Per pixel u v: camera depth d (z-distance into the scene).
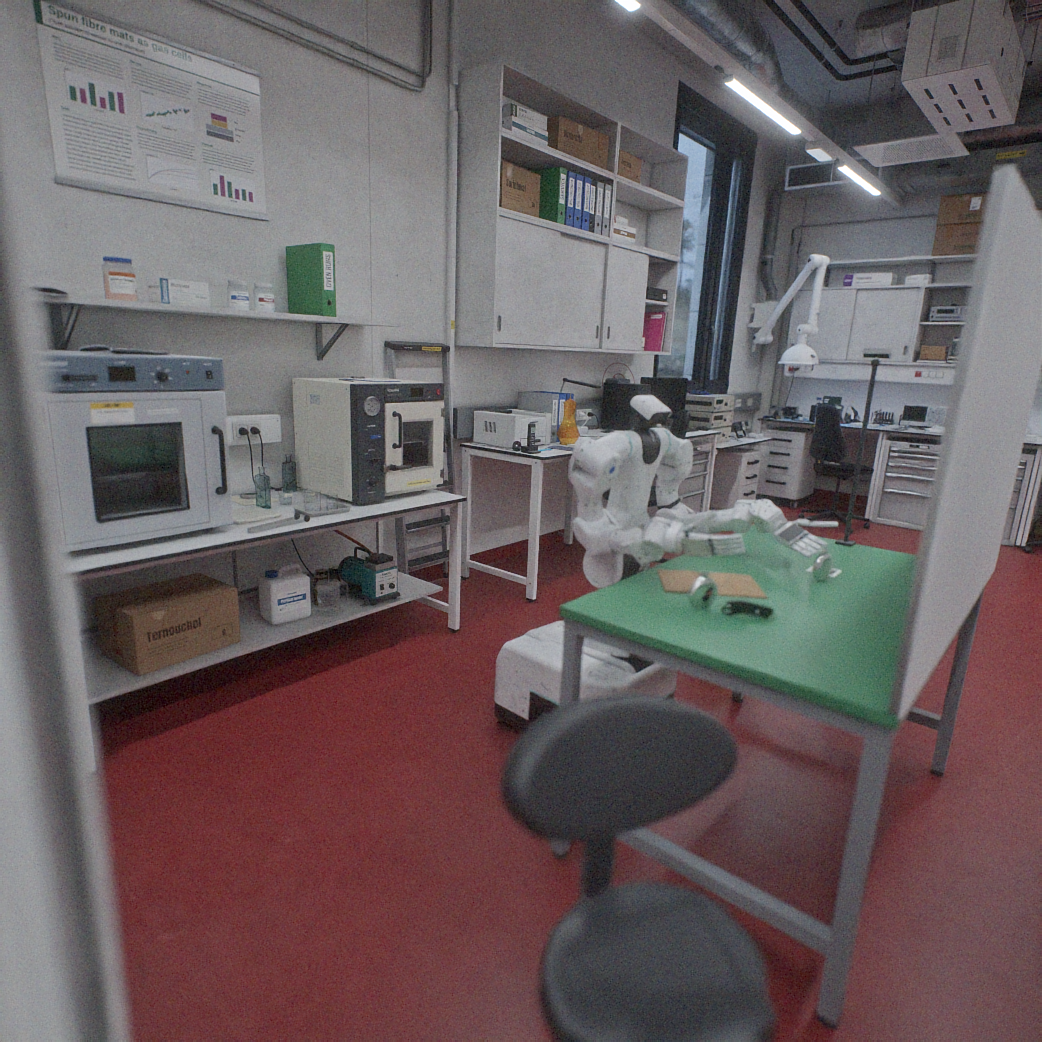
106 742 2.567
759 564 2.345
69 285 2.654
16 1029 0.524
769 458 7.196
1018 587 4.854
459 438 4.335
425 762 2.518
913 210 6.762
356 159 3.488
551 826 1.060
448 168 3.936
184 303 2.776
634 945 1.099
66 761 0.545
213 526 2.614
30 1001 0.528
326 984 1.637
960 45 3.768
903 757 2.684
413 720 2.797
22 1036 0.529
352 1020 1.554
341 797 2.306
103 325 2.766
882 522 6.593
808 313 7.227
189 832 2.118
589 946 1.092
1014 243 1.286
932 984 1.709
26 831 0.503
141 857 2.011
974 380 1.243
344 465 3.179
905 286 6.623
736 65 3.787
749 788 2.447
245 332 3.215
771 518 2.317
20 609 0.470
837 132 6.115
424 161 3.811
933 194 6.638
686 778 1.176
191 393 2.456
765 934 1.831
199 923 1.793
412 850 2.078
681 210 5.373
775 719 2.925
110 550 2.387
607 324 4.886
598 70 4.793
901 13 4.339
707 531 2.517
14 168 0.430
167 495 2.823
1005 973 1.751
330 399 3.166
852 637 1.751
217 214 3.021
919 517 6.405
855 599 2.036
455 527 3.526
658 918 1.147
